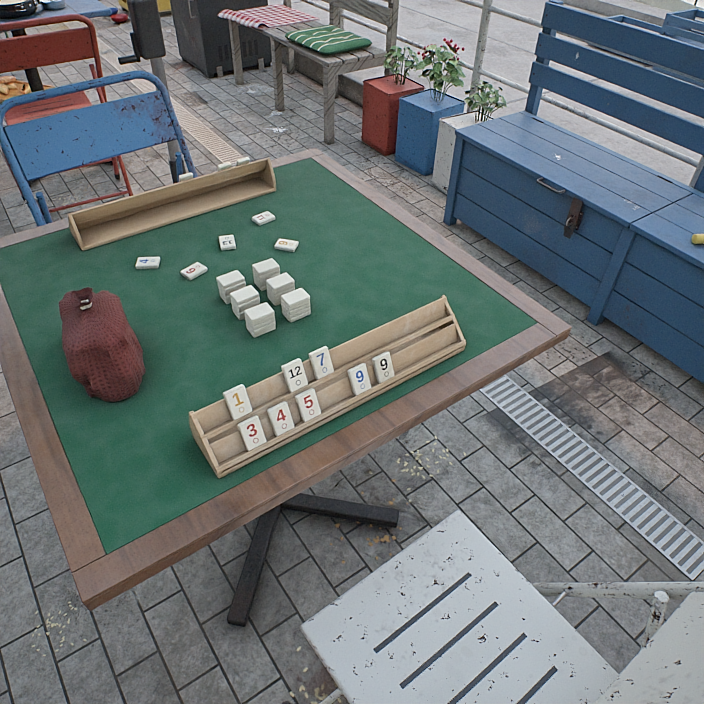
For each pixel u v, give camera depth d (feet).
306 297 2.977
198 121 10.752
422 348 2.770
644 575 4.519
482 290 3.267
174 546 2.097
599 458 5.343
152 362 2.787
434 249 3.557
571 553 4.650
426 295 3.221
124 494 2.252
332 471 2.426
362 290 3.239
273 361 2.812
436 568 3.018
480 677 2.635
